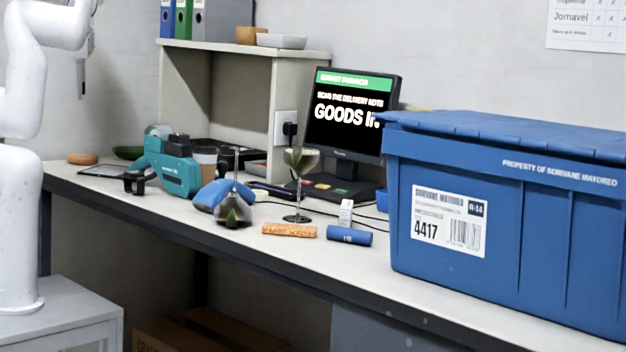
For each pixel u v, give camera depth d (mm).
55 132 2326
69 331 1681
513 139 1215
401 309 1279
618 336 1156
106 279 2532
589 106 1746
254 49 2166
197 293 2707
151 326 2364
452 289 1352
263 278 2556
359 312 1360
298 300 2446
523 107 1860
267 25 2467
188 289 2796
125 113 2497
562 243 1196
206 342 2276
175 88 2543
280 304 2506
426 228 1364
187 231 1677
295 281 1497
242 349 2244
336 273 1401
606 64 1713
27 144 2265
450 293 1338
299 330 2451
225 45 2252
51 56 2282
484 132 1252
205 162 1940
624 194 1111
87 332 1715
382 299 1306
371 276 1400
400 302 1280
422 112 1519
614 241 1139
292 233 1631
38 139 2289
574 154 1151
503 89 1895
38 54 1670
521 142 1206
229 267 2676
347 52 2239
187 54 2560
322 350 2385
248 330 2394
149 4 2506
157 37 2547
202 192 1783
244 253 1549
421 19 2051
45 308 1738
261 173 2270
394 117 1379
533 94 1840
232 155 2318
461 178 1305
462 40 1968
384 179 2173
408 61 2090
